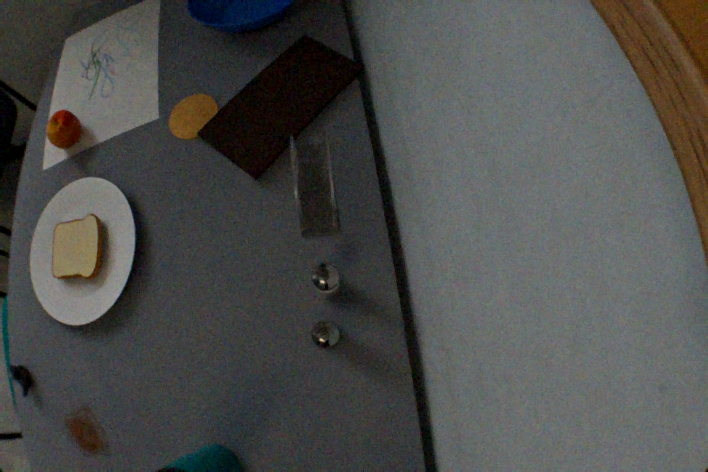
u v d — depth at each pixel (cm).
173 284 52.8
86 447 42.9
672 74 6.6
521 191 21.0
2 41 72.8
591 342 15.0
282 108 60.4
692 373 8.3
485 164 25.5
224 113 59.8
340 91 62.6
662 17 6.3
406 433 48.0
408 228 52.3
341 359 50.9
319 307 53.0
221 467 38.1
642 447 10.2
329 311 52.9
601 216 13.9
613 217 13.1
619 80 11.2
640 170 11.1
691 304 8.7
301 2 71.2
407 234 53.4
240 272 53.9
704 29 5.3
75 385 46.2
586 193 14.9
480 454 30.3
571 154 15.6
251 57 65.9
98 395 46.3
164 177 57.8
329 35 68.2
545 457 18.6
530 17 16.0
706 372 7.6
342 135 61.3
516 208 21.9
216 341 50.7
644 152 10.7
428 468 53.8
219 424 47.0
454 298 36.0
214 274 53.6
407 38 38.4
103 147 59.2
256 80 62.0
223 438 46.3
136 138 59.9
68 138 55.6
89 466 41.9
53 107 62.0
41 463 40.1
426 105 36.5
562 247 17.4
